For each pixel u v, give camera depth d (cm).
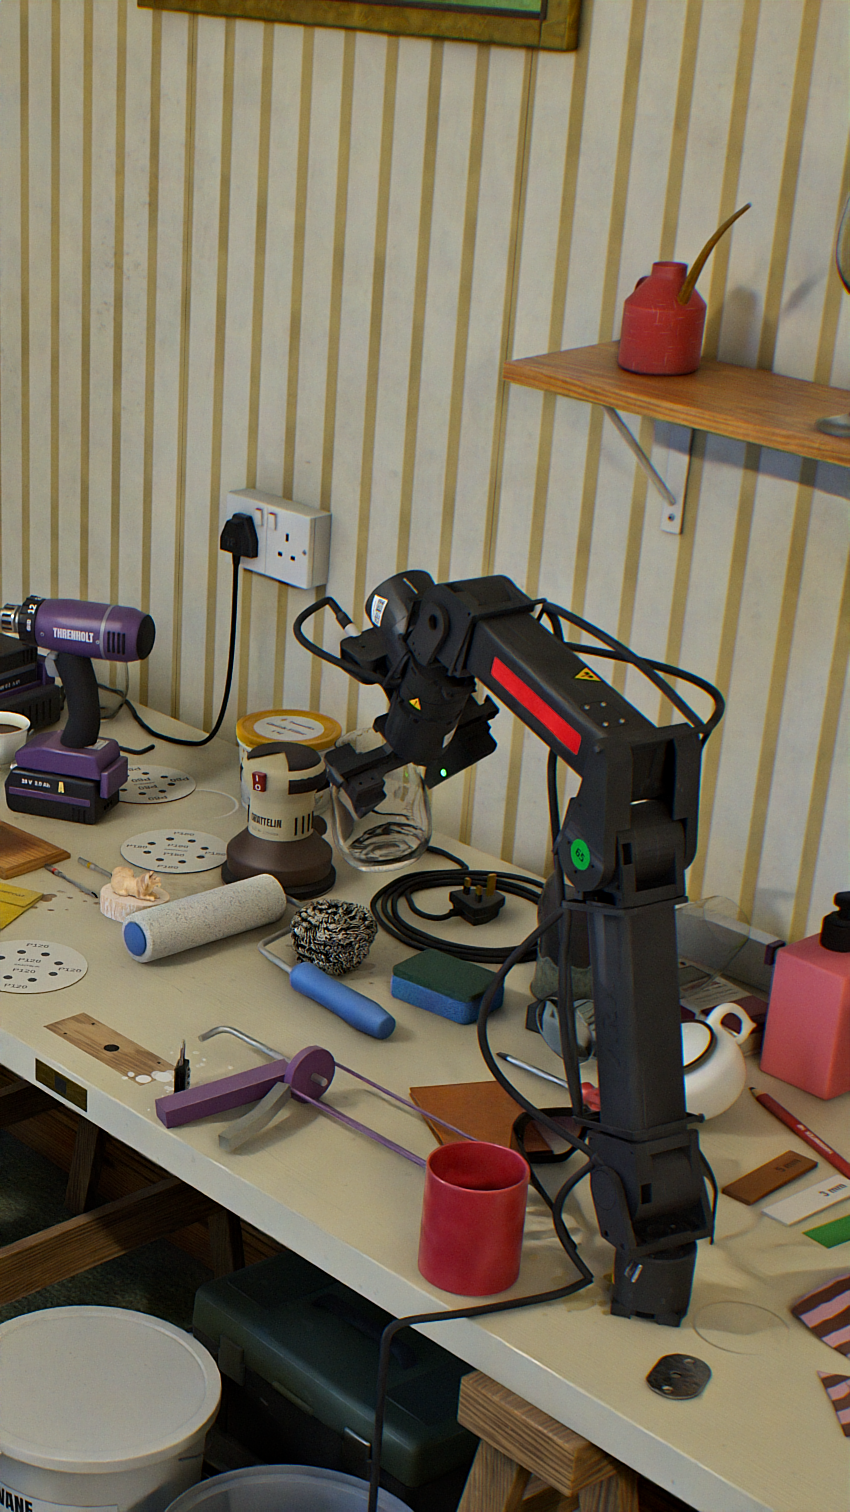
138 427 308.4
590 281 244.4
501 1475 196.4
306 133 270.6
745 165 226.3
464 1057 230.5
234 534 289.9
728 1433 178.4
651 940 183.7
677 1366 185.4
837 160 218.4
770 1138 216.5
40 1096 341.3
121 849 274.7
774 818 244.2
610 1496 189.9
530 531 260.0
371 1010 232.9
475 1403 191.2
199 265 290.8
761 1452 176.4
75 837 278.5
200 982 245.1
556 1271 197.7
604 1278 196.6
